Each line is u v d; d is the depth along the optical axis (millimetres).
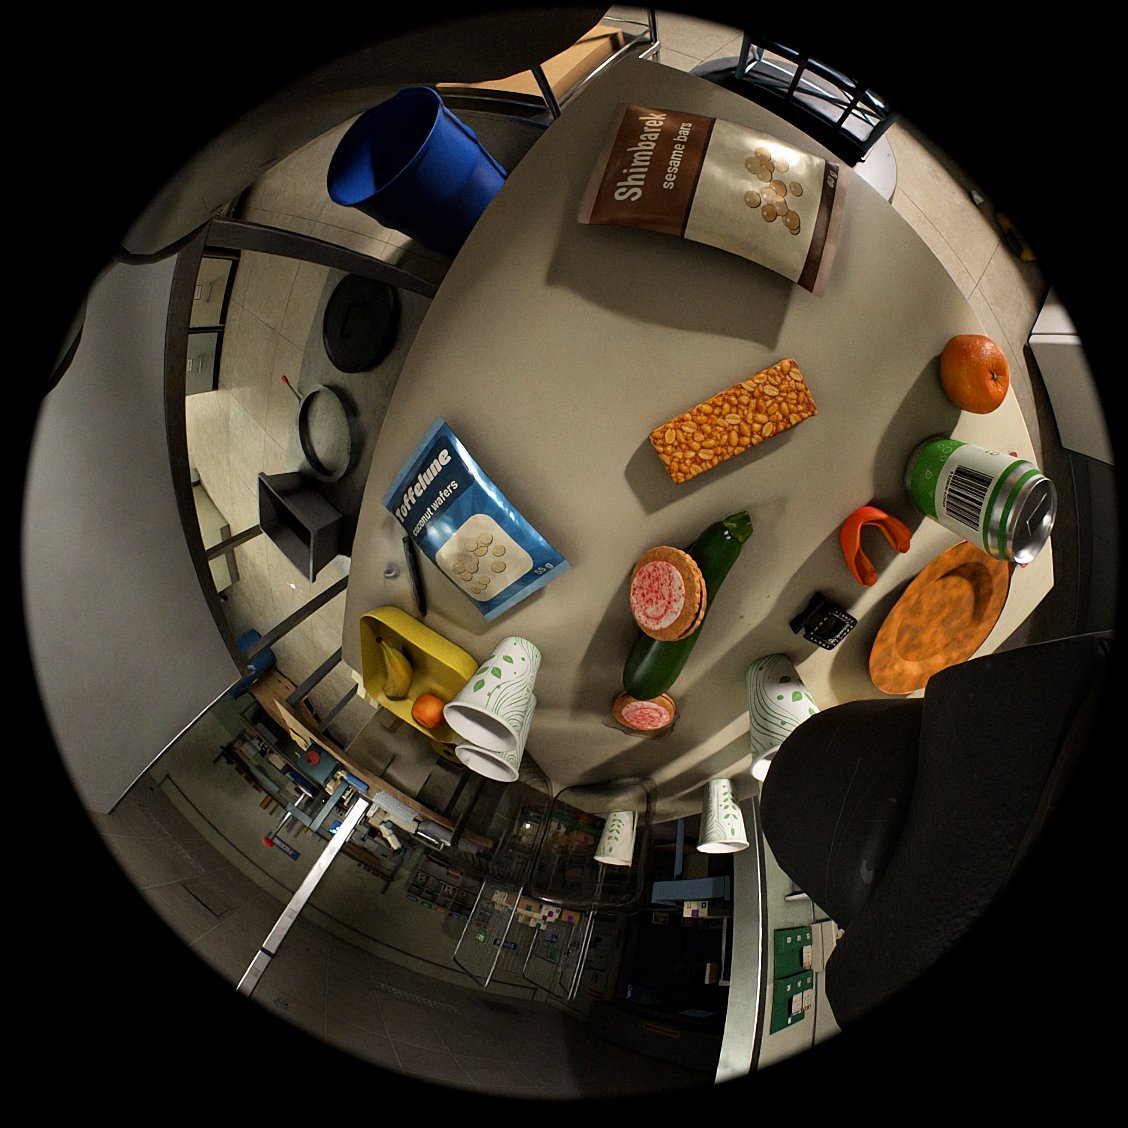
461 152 308
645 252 154
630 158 101
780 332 156
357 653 479
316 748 894
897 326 121
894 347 130
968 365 87
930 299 98
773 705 218
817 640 236
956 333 99
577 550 272
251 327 972
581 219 137
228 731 2947
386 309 604
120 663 205
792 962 415
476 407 235
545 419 227
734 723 328
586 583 285
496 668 289
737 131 70
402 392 242
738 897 725
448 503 239
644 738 378
